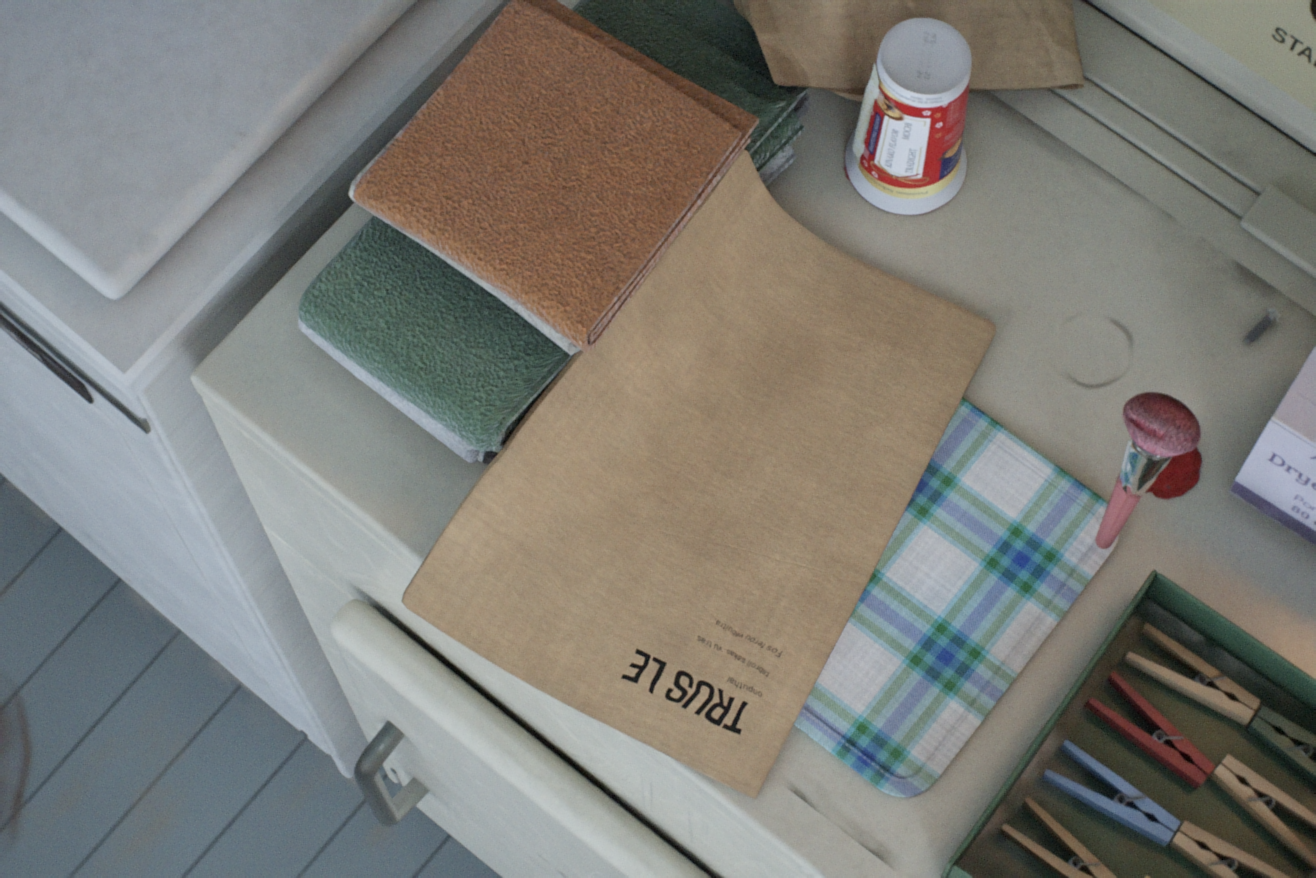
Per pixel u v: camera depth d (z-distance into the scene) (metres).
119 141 1.254
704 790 1.134
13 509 2.175
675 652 1.152
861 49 1.236
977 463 1.196
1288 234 1.247
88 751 2.077
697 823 1.212
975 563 1.174
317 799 2.059
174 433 1.311
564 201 1.145
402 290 1.166
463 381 1.145
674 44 1.229
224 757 2.075
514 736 1.312
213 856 2.037
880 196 1.257
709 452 1.196
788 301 1.232
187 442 1.333
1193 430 1.021
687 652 1.152
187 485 1.375
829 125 1.284
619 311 1.136
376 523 1.189
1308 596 1.168
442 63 1.310
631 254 1.132
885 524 1.178
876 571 1.173
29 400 1.533
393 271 1.171
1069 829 1.116
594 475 1.179
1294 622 1.163
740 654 1.150
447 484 1.197
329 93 1.295
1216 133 1.281
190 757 2.075
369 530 1.203
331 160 1.278
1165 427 1.018
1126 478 1.081
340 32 1.281
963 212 1.261
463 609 1.150
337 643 1.350
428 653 1.338
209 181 1.244
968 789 1.129
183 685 2.103
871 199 1.261
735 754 1.132
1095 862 1.099
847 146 1.275
